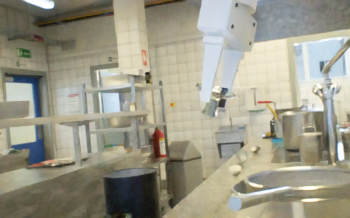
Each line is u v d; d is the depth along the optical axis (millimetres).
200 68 6089
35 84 6762
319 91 1782
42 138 6815
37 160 6636
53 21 6550
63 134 6871
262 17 4679
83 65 6707
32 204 2262
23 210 2186
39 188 2328
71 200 2638
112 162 3240
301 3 4541
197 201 1298
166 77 6261
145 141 4842
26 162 5040
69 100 6807
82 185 2784
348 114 8447
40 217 2319
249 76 5867
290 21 4584
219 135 5703
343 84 8522
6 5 6013
